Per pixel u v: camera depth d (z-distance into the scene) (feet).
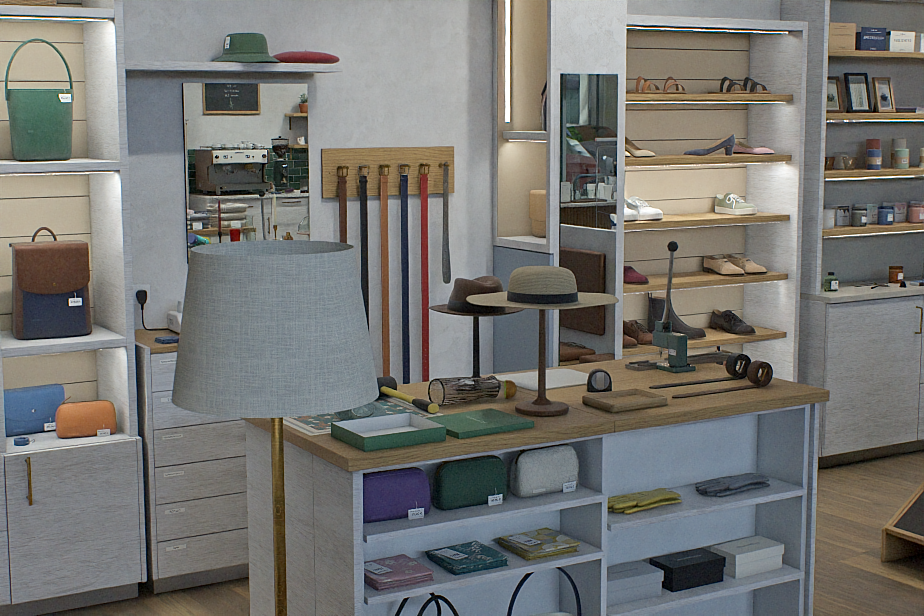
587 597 12.996
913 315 23.118
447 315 20.042
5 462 15.652
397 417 12.209
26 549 15.886
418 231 19.642
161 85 17.530
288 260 7.526
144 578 16.646
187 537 16.879
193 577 17.141
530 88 20.163
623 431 12.717
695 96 20.522
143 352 16.377
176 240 17.863
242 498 17.172
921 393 23.437
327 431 12.078
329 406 7.608
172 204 17.781
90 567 16.293
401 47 19.172
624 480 13.647
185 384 7.708
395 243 19.478
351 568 11.413
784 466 14.163
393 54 19.122
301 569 12.305
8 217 16.716
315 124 18.655
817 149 22.066
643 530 13.844
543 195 19.864
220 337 7.550
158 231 17.729
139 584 17.245
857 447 22.807
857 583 17.199
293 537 12.408
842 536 19.088
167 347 16.458
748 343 22.775
